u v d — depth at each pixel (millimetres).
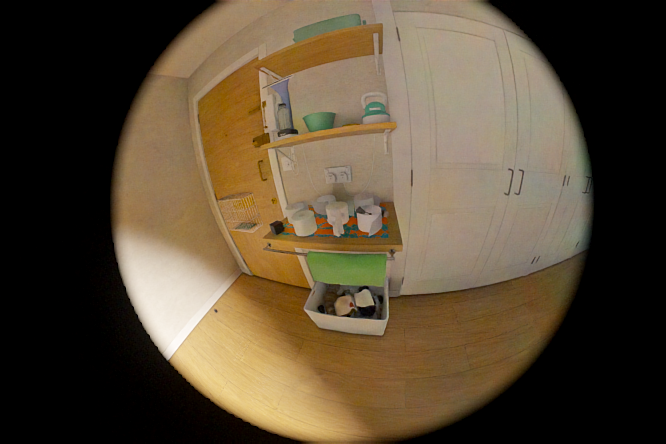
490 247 816
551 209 581
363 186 818
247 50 563
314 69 604
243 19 404
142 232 464
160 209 641
